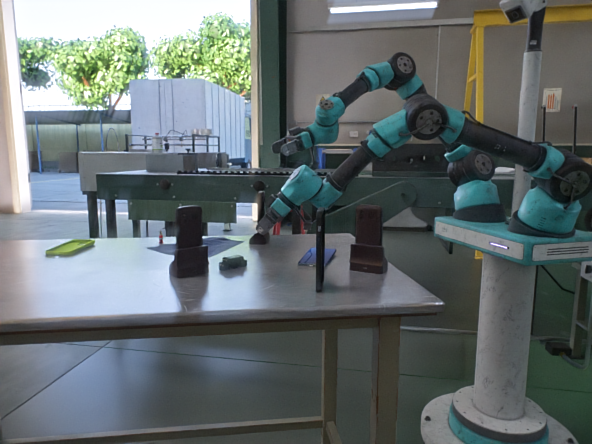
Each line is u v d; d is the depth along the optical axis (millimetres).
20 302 849
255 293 903
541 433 1560
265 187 2794
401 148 2759
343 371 2237
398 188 2590
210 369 2255
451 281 3768
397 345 925
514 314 1543
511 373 1575
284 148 1498
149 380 2148
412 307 848
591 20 4848
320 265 896
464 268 4180
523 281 1525
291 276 1024
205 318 802
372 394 970
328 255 1184
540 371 2246
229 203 2847
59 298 871
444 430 1696
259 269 1083
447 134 1241
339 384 2114
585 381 2153
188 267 1018
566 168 1272
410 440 1711
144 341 2582
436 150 2723
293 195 1335
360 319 916
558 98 5909
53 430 1770
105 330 855
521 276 1522
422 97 1241
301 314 823
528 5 1417
